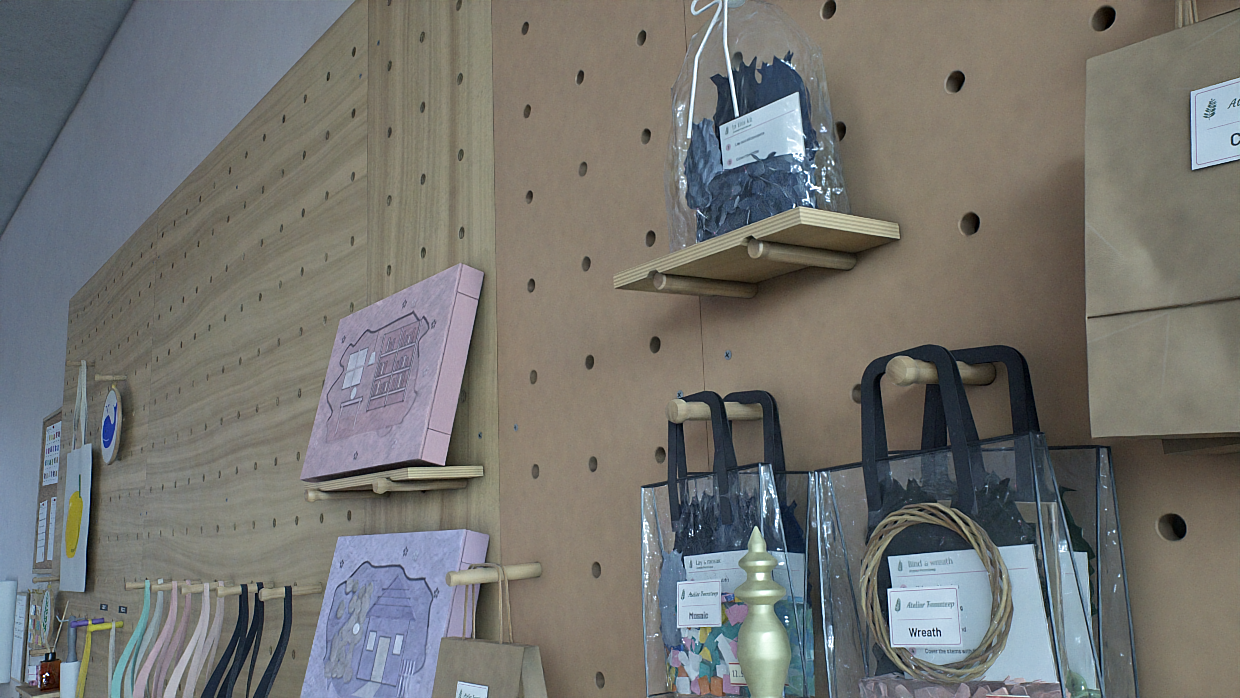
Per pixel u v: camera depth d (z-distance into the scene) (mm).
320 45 1732
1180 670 566
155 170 2779
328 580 1398
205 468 2057
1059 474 630
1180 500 573
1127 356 496
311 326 1659
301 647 1578
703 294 883
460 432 1236
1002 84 684
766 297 843
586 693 993
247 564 1808
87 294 3202
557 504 1059
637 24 1017
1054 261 644
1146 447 590
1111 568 601
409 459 1144
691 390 907
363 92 1565
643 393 961
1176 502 575
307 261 1698
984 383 669
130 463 2566
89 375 3071
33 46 3450
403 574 1226
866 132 773
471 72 1290
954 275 701
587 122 1073
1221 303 466
